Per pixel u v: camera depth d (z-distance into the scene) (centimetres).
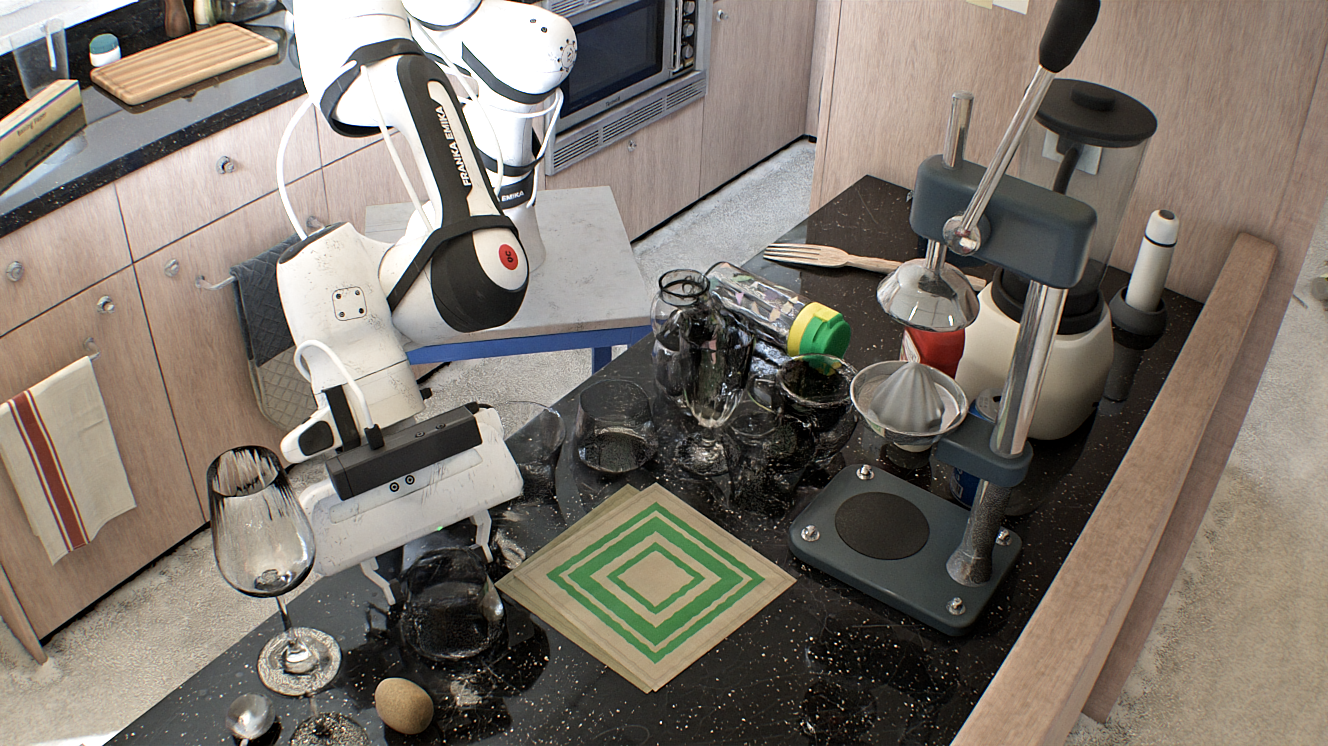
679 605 102.0
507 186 150.7
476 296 93.3
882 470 115.4
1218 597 223.0
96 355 180.8
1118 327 141.8
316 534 91.7
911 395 96.8
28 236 165.3
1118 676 188.9
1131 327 140.6
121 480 194.8
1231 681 204.4
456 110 98.5
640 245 327.3
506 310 95.9
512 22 135.7
